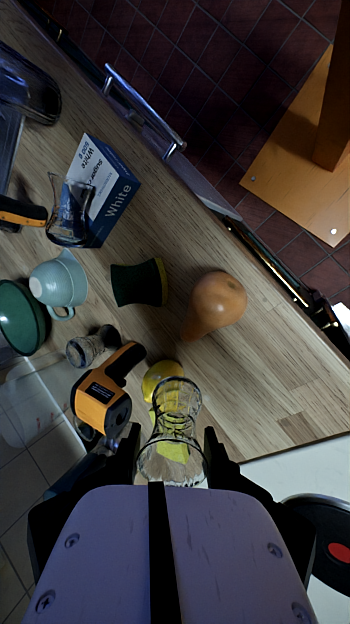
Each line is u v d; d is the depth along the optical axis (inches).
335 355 9.53
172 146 18.78
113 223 13.47
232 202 43.04
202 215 10.92
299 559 3.86
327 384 9.95
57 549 3.33
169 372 11.93
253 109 37.91
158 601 2.53
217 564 3.12
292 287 13.54
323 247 37.66
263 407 11.74
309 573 3.91
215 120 41.14
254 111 37.91
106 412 9.11
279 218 39.82
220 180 43.27
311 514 11.42
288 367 10.62
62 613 2.59
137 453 6.78
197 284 9.59
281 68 34.87
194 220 11.18
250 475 13.09
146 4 42.24
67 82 12.97
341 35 14.02
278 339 10.54
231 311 9.03
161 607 2.48
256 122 38.22
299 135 35.35
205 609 2.63
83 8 48.63
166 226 12.02
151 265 11.83
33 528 4.15
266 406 11.64
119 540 3.39
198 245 11.39
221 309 8.92
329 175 34.71
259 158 38.73
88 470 12.33
